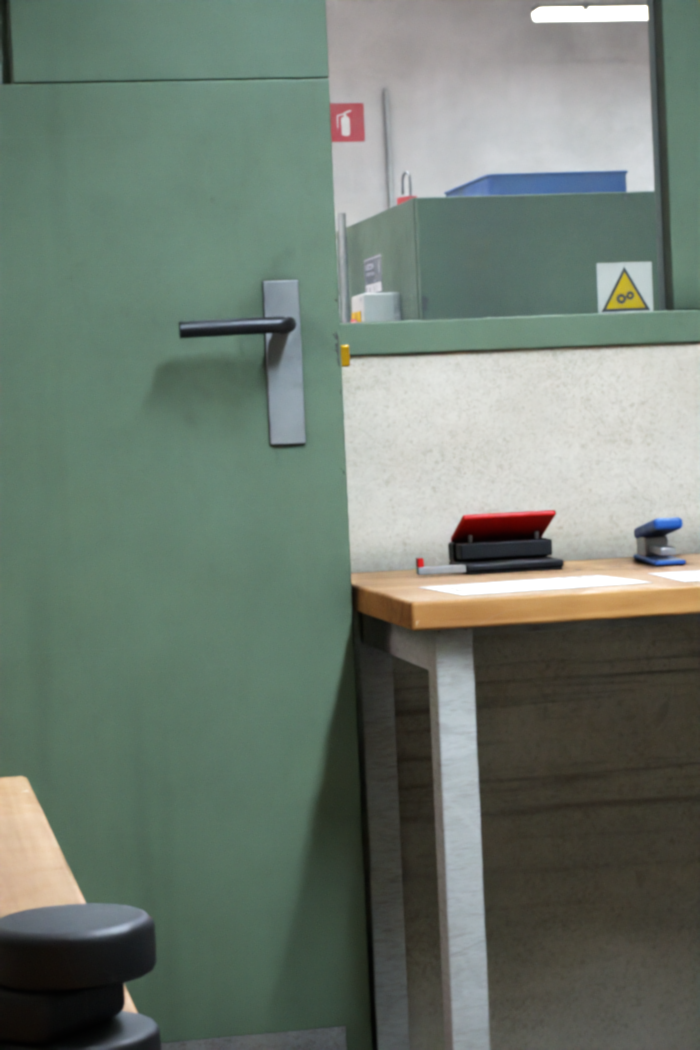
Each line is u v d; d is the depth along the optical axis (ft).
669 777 9.945
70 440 8.675
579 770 9.871
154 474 8.736
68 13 8.623
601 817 9.895
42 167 8.624
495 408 9.753
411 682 9.725
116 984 2.232
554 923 9.872
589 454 9.834
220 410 8.774
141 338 8.711
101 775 8.736
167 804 8.785
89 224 8.662
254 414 8.798
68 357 8.664
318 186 8.815
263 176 8.775
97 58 8.648
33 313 8.635
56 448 8.666
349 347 9.611
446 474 9.724
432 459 9.711
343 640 8.889
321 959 8.913
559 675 9.841
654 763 9.931
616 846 9.912
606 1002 9.926
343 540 8.876
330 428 8.853
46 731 8.693
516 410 9.770
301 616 8.856
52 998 2.226
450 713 8.156
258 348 8.793
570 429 9.815
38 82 8.613
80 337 8.669
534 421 9.786
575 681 9.855
